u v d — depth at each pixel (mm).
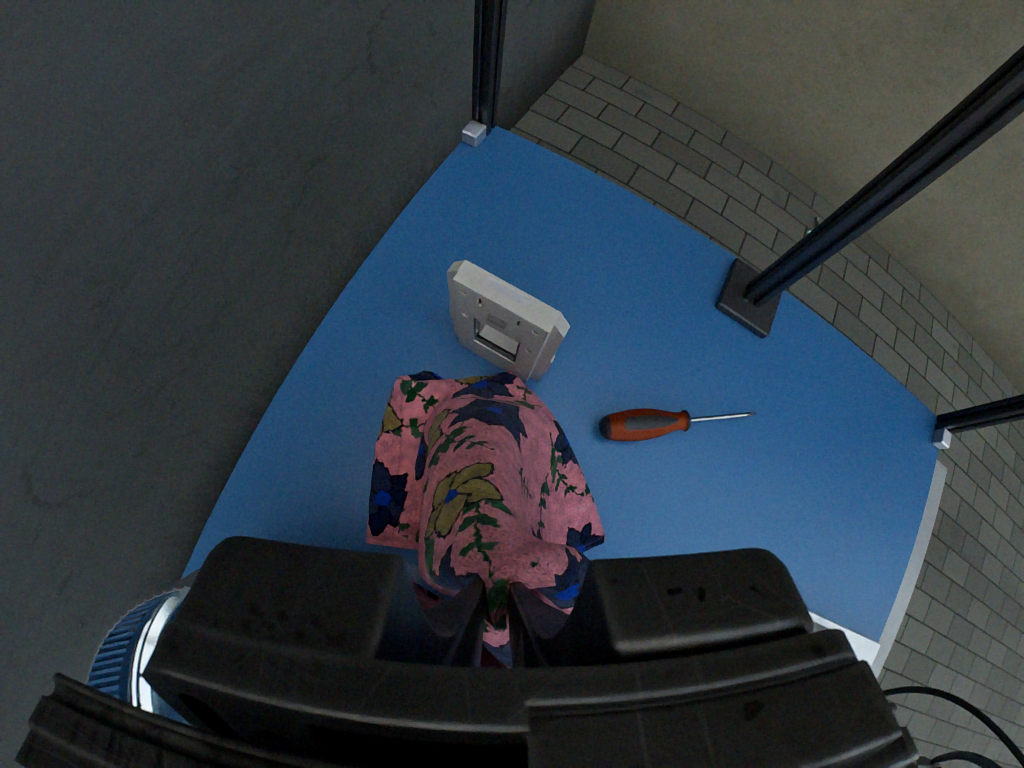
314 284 874
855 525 394
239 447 897
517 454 271
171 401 610
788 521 389
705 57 1232
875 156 1150
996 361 1398
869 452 413
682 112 1453
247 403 851
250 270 656
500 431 266
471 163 437
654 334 415
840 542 389
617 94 1439
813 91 1106
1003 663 1111
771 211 1393
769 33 1023
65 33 194
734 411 407
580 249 426
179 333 563
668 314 421
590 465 384
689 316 422
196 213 480
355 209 856
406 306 399
